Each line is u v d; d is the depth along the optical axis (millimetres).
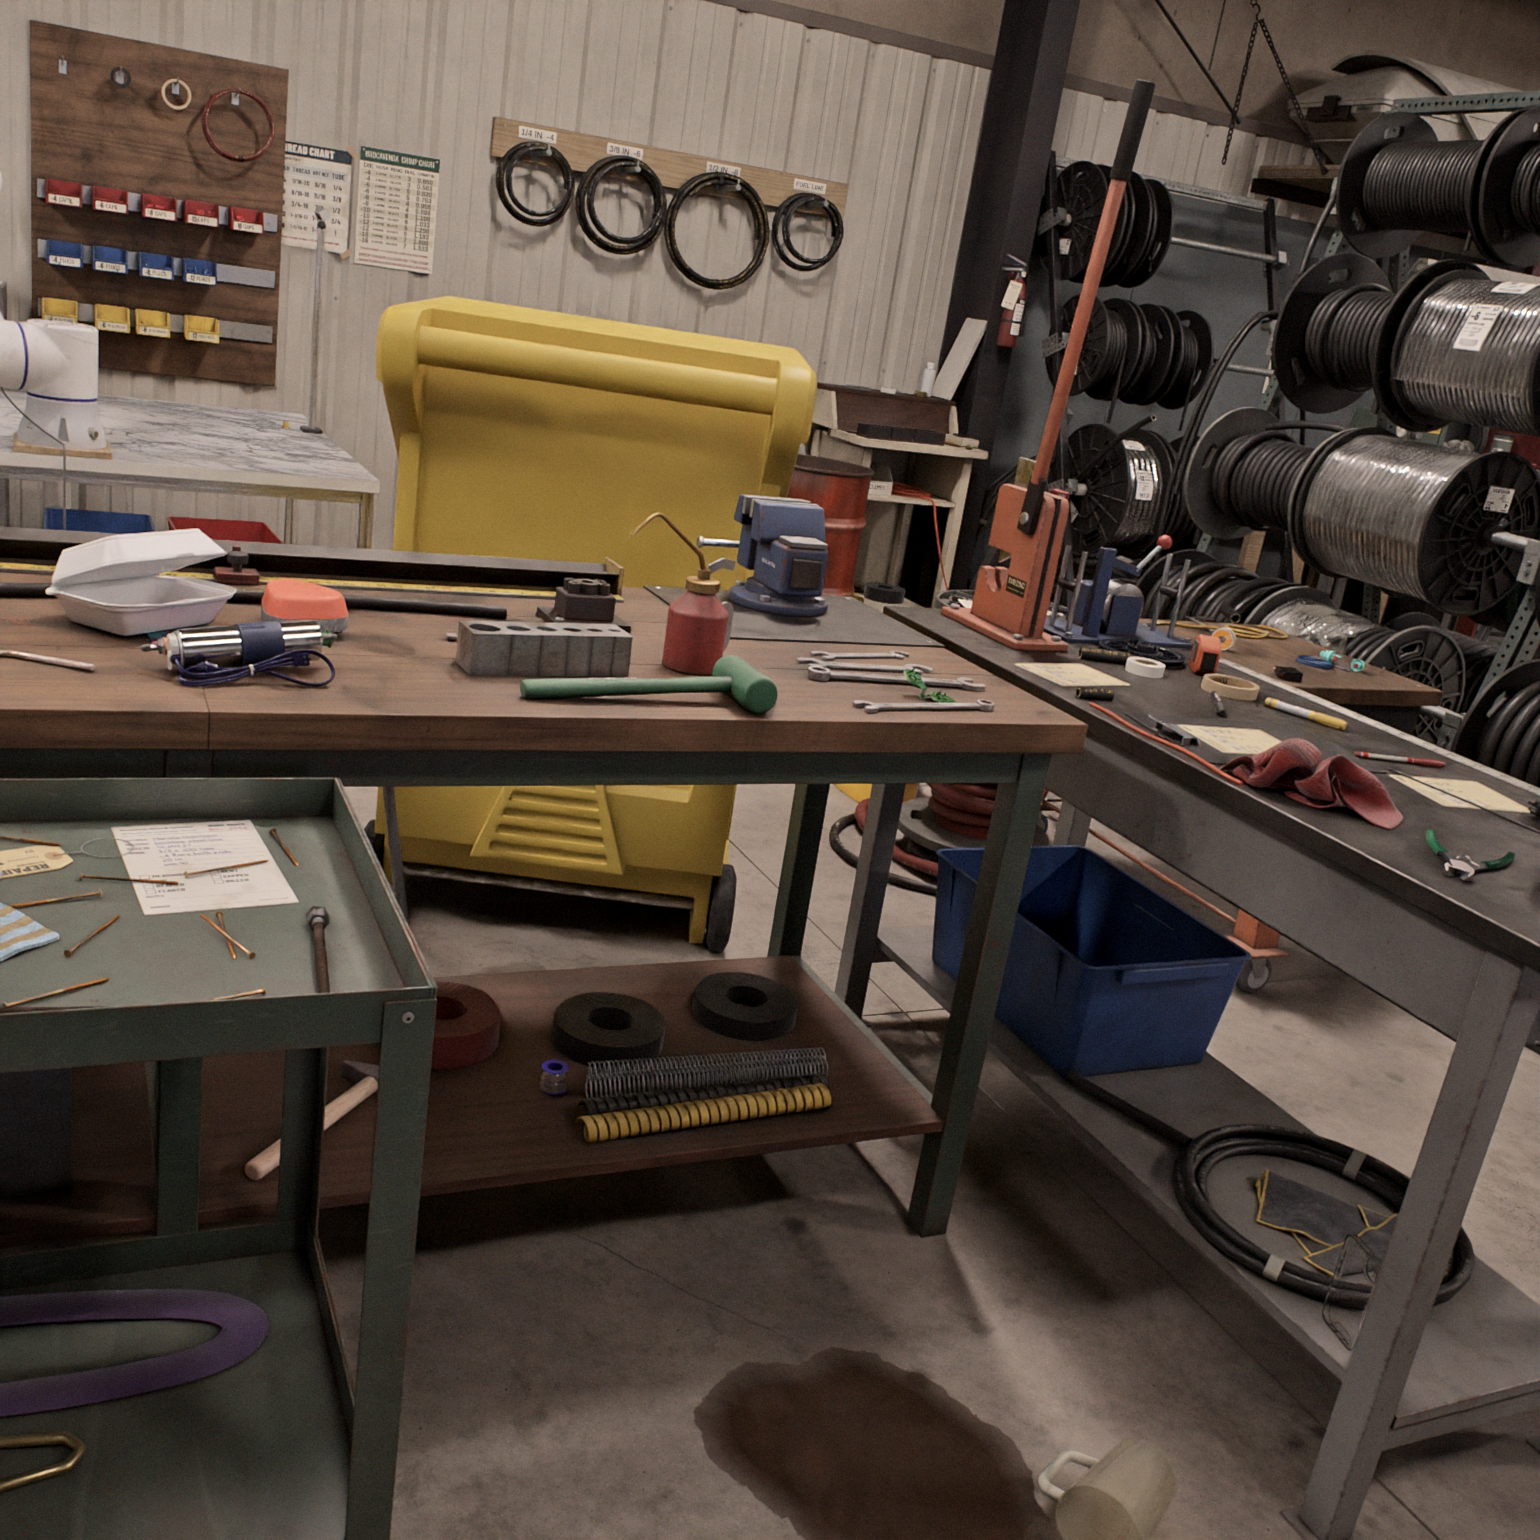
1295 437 7765
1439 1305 2095
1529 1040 1791
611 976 2645
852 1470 1905
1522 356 3603
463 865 3210
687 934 3383
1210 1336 2272
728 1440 1923
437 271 5749
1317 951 1919
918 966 2924
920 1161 2402
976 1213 2494
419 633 2061
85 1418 1524
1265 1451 2049
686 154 5942
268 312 5536
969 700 2157
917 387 6769
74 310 5264
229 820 1590
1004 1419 2034
